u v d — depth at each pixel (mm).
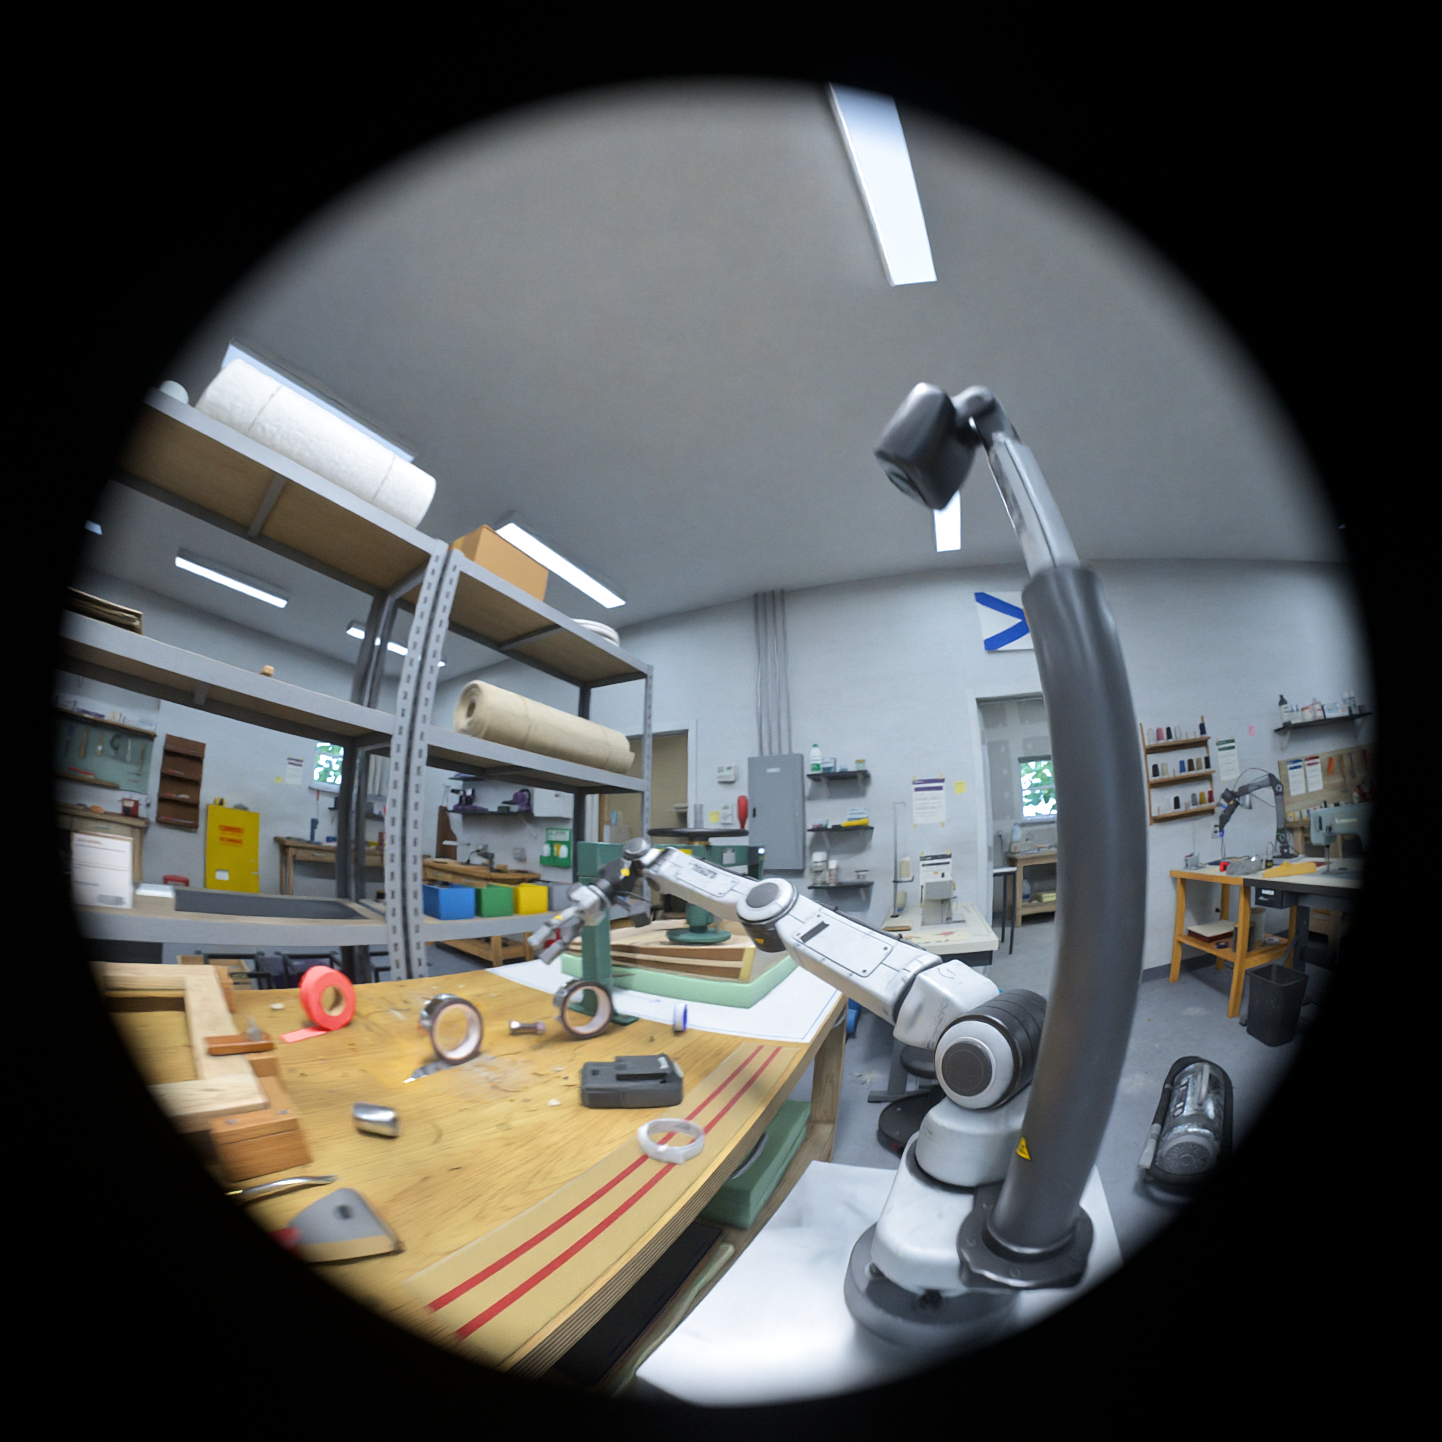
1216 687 1886
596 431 1874
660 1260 479
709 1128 377
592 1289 138
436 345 1165
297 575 2506
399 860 807
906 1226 159
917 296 1039
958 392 1479
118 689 1620
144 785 1863
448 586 976
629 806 7740
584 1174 275
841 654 3214
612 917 1459
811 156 552
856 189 648
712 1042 636
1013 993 257
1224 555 1833
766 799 3135
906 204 631
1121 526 2030
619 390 1630
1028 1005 235
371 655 1048
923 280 912
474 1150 275
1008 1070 198
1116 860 145
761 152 555
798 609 3414
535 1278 137
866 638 3157
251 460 473
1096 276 651
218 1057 179
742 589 3473
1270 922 1343
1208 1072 532
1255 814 1587
